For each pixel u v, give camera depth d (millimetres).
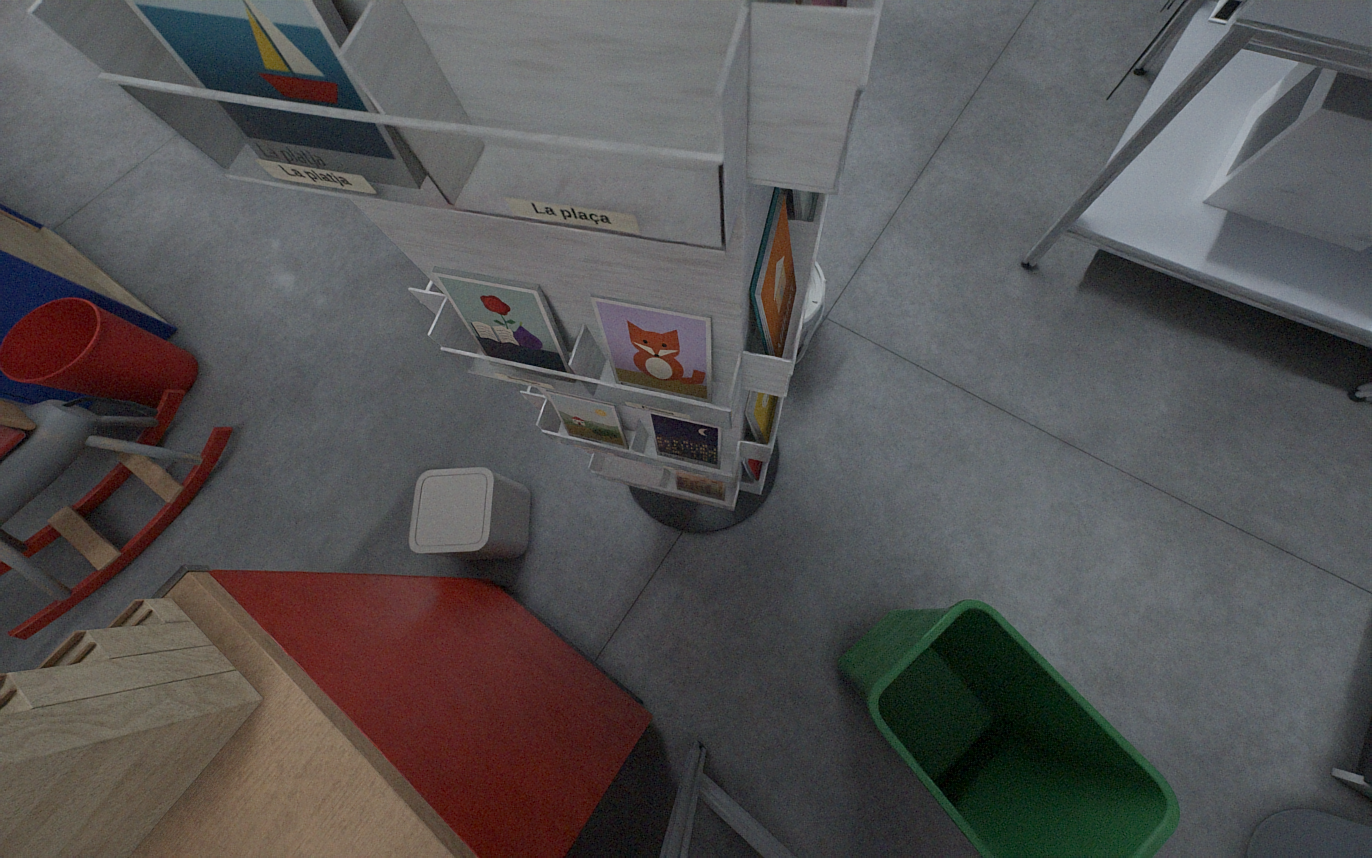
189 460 1623
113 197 2224
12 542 1559
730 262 342
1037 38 2024
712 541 1479
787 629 1379
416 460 1660
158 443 1778
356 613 800
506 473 1614
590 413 763
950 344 1616
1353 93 1183
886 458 1512
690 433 736
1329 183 1273
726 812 1078
